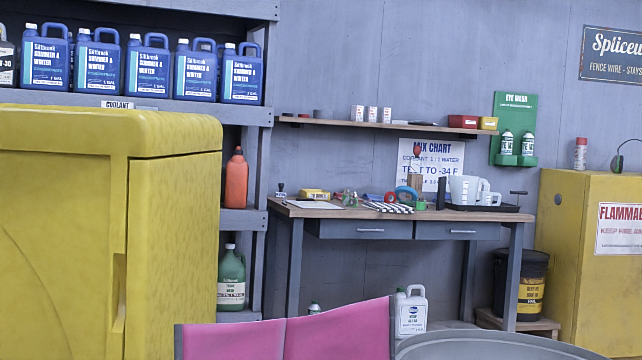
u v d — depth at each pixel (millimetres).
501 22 4203
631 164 4596
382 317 1637
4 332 2116
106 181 2029
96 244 2045
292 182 3888
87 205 2040
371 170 4028
